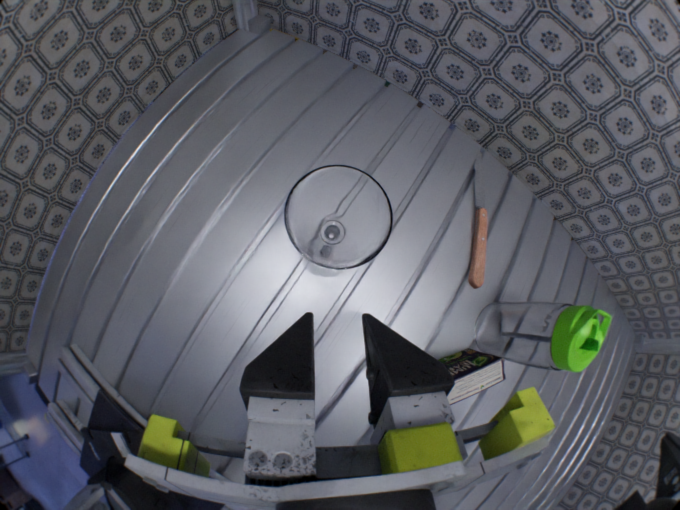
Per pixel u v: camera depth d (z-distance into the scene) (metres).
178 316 0.278
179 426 0.080
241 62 0.337
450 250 0.325
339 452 0.074
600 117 0.173
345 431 0.279
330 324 0.298
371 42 0.301
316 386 0.284
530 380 0.313
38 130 0.146
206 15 0.271
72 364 0.209
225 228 0.299
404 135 0.343
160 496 0.182
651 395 0.237
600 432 0.314
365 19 0.267
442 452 0.063
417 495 0.054
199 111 0.318
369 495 0.052
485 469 0.064
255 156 0.316
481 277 0.312
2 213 0.132
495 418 0.094
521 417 0.075
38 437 0.667
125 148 0.298
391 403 0.085
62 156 0.208
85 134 0.229
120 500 0.126
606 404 0.325
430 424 0.073
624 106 0.135
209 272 0.290
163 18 0.212
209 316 0.284
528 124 0.265
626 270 0.292
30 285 0.221
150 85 0.287
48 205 0.218
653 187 0.161
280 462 0.066
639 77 0.092
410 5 0.215
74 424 0.207
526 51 0.183
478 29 0.198
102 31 0.145
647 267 0.241
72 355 0.220
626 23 0.059
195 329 0.286
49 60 0.102
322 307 0.299
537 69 0.192
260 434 0.074
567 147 0.245
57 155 0.198
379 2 0.231
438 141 0.348
